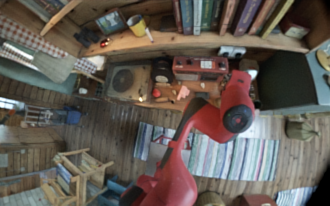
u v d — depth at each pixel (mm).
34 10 251
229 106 188
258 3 155
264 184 648
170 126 1393
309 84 199
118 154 1521
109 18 447
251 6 172
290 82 315
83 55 587
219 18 269
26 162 1101
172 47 714
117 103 1729
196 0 217
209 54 700
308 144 509
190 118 276
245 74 248
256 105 509
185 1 232
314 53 181
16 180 1645
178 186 174
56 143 1843
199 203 780
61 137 2191
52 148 1706
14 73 737
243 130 166
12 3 197
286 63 339
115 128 1689
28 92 1346
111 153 1568
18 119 2354
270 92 484
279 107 388
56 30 443
